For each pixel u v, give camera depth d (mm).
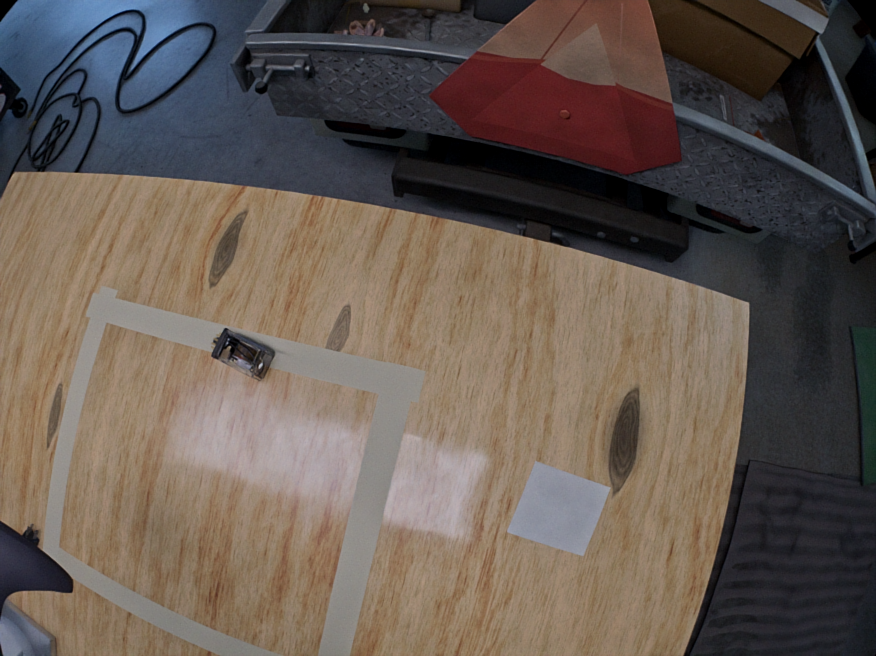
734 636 1067
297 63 600
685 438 470
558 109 611
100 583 427
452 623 430
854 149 552
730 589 1105
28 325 500
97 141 1480
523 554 446
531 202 1039
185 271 513
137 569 434
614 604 431
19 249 528
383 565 444
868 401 1215
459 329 497
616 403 479
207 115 1480
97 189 545
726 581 1112
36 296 509
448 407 479
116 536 442
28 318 502
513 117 656
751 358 1278
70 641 403
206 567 439
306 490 460
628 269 512
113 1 1752
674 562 439
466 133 735
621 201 1114
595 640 422
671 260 1116
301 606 432
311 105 728
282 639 423
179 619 423
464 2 826
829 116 625
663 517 451
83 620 413
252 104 1484
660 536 447
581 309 501
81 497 451
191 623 422
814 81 658
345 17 816
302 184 1401
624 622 425
